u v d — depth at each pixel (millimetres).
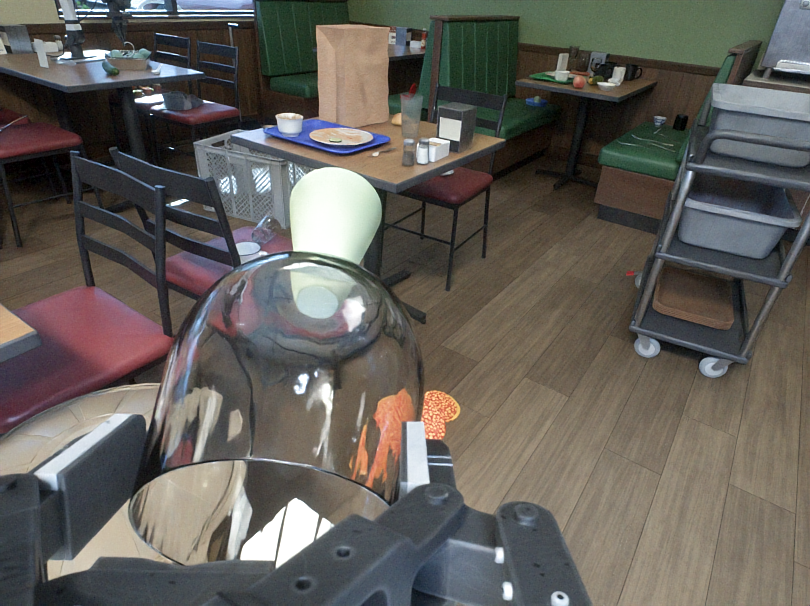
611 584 1305
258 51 4538
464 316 2318
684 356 2166
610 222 3397
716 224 1857
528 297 2499
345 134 1948
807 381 2075
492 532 108
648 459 1669
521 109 4068
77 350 1198
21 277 2356
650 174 3153
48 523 114
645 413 1853
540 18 4211
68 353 1186
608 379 2004
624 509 1499
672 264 2917
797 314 2527
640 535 1431
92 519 128
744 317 2128
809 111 1974
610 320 2369
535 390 1920
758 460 1695
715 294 2261
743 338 2035
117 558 92
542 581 87
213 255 1376
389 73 5211
